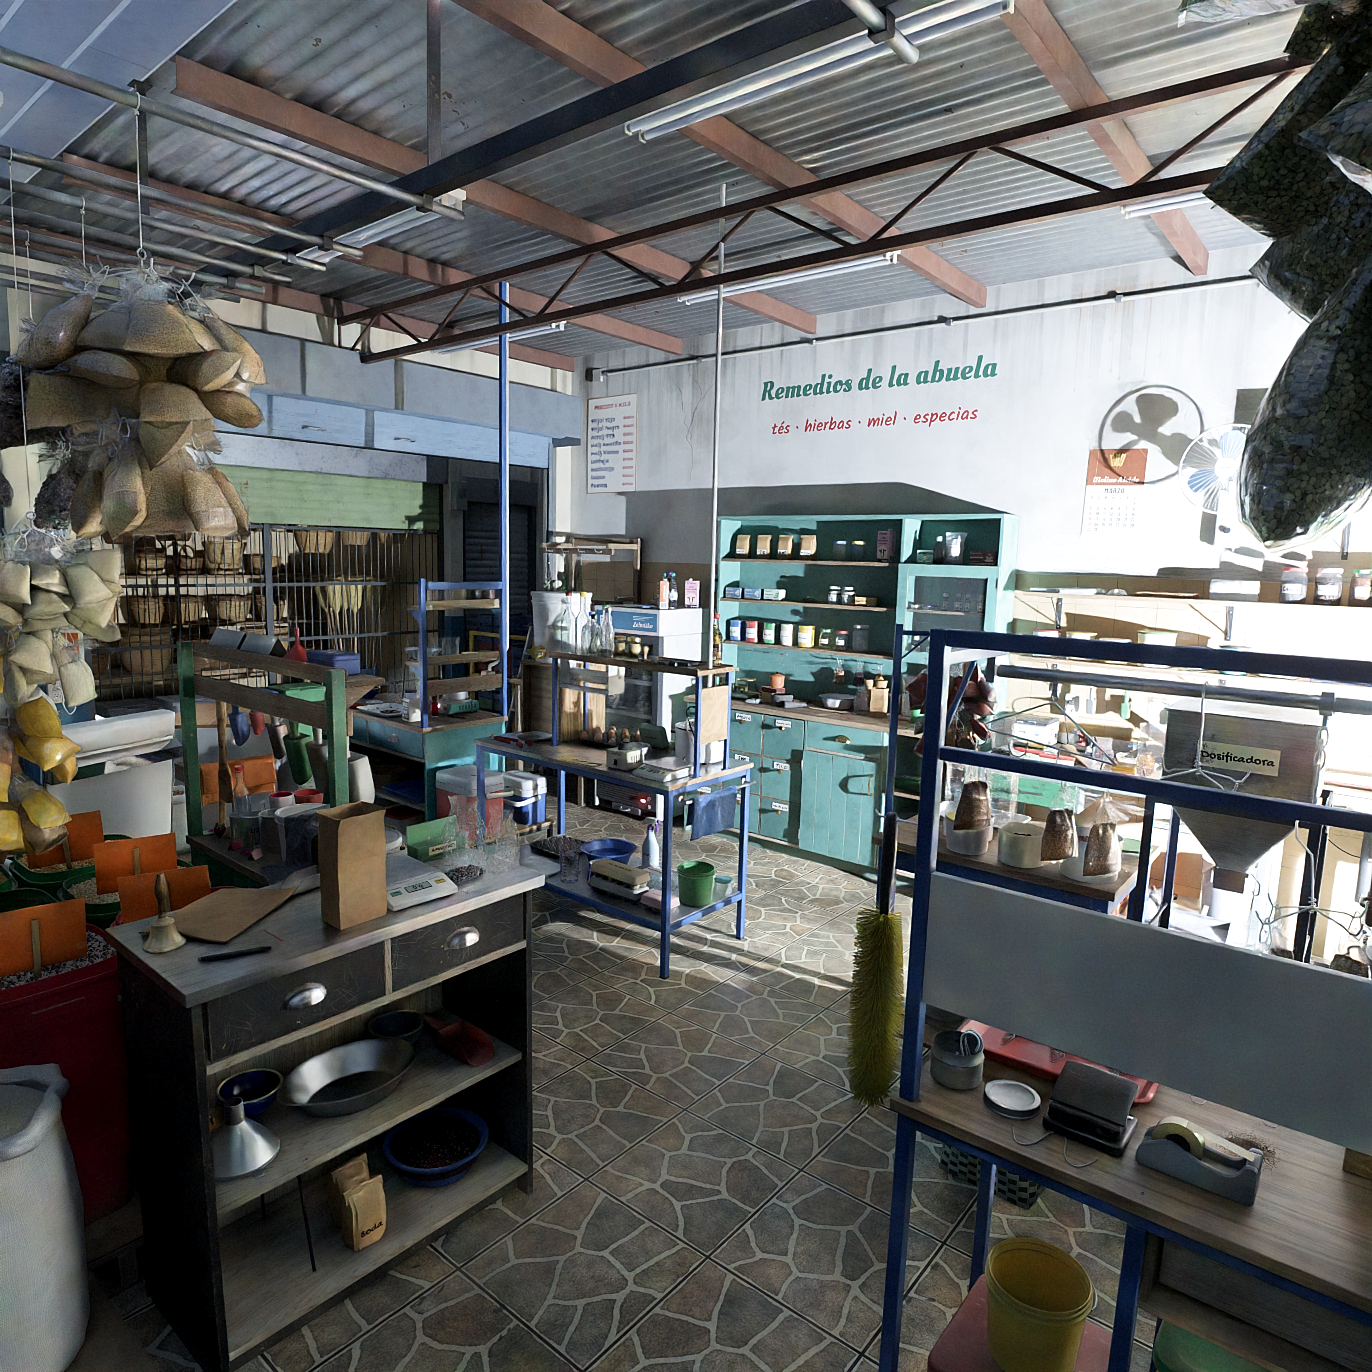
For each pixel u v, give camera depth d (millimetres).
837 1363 1989
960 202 3723
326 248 2230
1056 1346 1456
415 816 5315
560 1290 2177
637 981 3808
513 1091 2498
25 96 2936
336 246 2250
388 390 5476
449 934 2192
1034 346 4743
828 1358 2002
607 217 3993
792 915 4558
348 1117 2145
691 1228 2397
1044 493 4786
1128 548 4547
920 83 2791
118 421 1581
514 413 6238
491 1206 2458
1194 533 4349
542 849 4677
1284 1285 1090
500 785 4755
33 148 3333
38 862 2690
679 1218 2433
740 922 4236
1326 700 1193
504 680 5190
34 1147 1628
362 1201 2153
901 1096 1415
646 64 2721
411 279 5022
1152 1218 1175
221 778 3127
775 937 4287
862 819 5052
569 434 6651
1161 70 2675
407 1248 2256
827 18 1296
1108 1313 2134
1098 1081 1353
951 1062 1442
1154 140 3110
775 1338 2053
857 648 5562
